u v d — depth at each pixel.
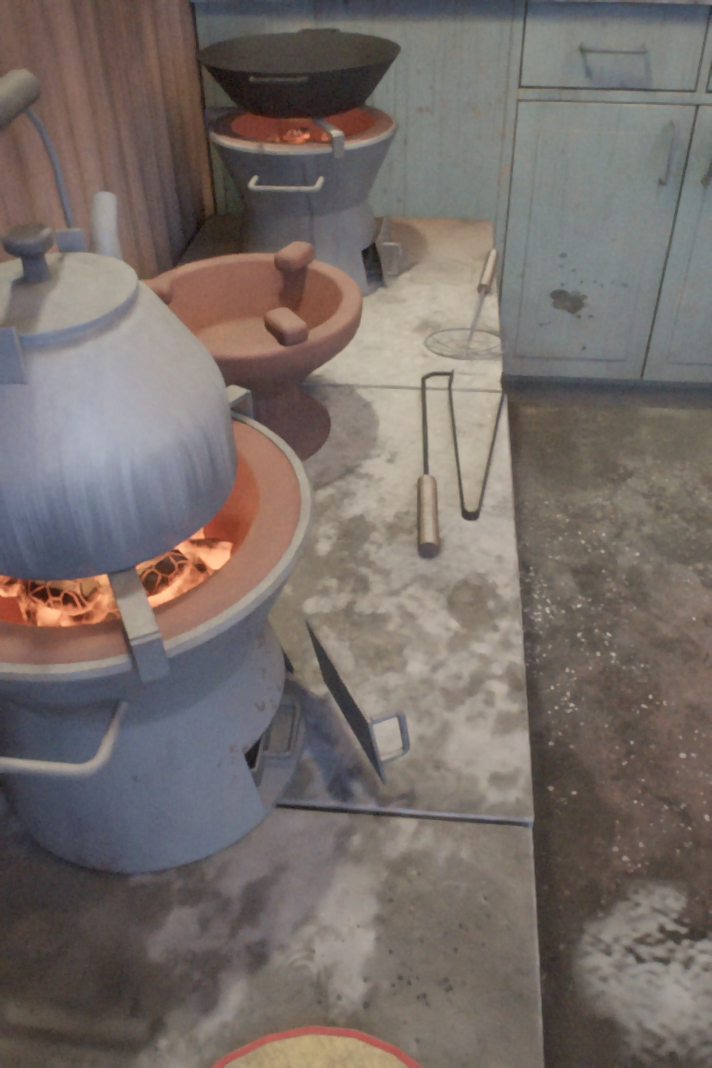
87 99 1.041
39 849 0.614
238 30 1.443
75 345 0.419
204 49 1.183
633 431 1.797
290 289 0.997
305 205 1.198
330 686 0.686
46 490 0.423
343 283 0.941
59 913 0.577
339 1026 0.519
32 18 0.899
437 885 0.589
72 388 0.418
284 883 0.592
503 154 1.532
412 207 1.611
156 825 0.577
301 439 0.973
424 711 0.704
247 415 0.625
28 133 0.908
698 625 1.369
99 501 0.433
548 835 1.093
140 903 0.582
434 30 1.414
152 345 0.445
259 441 0.592
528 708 1.250
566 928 0.999
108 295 0.439
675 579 1.451
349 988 0.537
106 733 0.456
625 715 1.236
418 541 0.848
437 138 1.526
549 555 1.504
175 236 1.442
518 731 0.687
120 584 0.460
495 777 0.655
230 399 0.603
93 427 0.423
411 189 1.590
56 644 0.451
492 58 1.433
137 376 0.435
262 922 0.571
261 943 0.560
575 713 1.241
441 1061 0.502
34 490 0.422
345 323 0.871
